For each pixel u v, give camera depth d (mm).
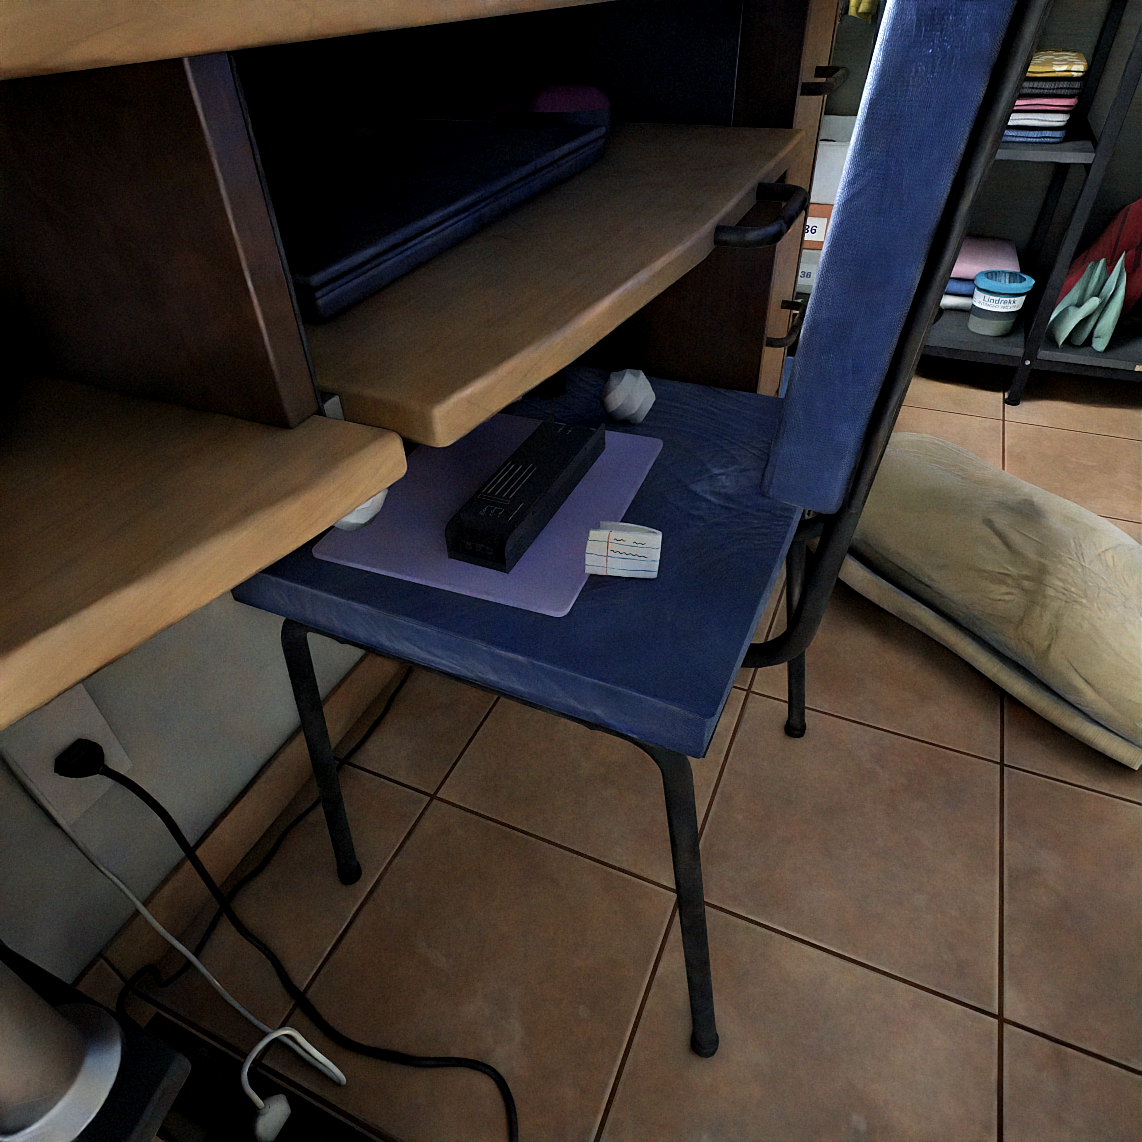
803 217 940
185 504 219
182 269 228
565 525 593
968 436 1590
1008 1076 700
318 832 923
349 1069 724
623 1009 756
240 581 216
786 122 637
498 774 979
